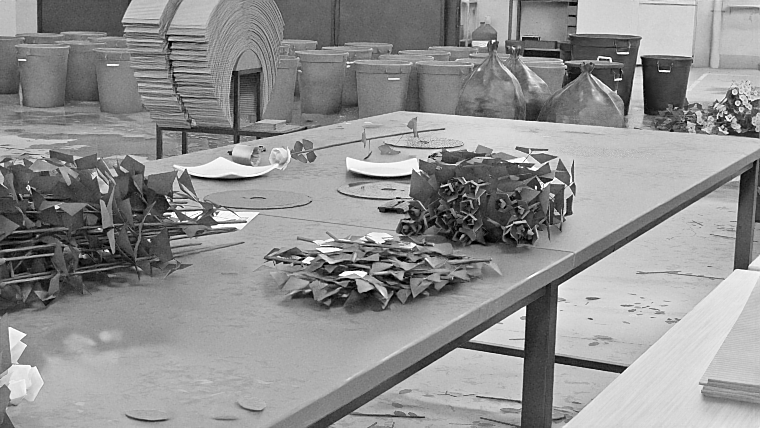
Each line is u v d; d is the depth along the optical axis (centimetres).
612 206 247.5
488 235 211.1
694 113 823.5
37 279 167.0
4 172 176.3
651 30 1665.1
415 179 215.2
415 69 1042.1
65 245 173.0
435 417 363.8
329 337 156.8
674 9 1652.3
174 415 128.8
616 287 516.9
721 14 1686.8
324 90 1077.3
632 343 440.1
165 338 154.9
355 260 176.9
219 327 160.0
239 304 170.9
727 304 168.5
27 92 1082.8
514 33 1781.1
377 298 169.6
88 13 1427.3
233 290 178.1
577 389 390.7
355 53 1126.6
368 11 1331.7
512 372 405.7
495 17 1785.4
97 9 1423.3
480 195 204.0
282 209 237.0
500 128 362.4
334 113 1088.7
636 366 141.4
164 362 145.7
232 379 140.3
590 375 404.5
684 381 136.6
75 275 173.0
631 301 495.6
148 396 134.3
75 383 137.8
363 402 153.6
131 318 163.1
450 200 207.1
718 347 149.2
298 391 136.9
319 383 139.6
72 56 1128.5
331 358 148.6
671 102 1120.5
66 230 175.9
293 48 1210.9
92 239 175.9
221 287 179.6
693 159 311.5
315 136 337.0
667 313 479.5
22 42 1184.4
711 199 720.8
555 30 1763.8
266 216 230.1
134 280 182.4
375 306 171.5
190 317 164.2
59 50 1078.4
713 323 159.3
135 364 144.7
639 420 124.5
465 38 1748.3
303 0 1350.7
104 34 1280.2
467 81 770.9
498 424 359.4
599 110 775.9
